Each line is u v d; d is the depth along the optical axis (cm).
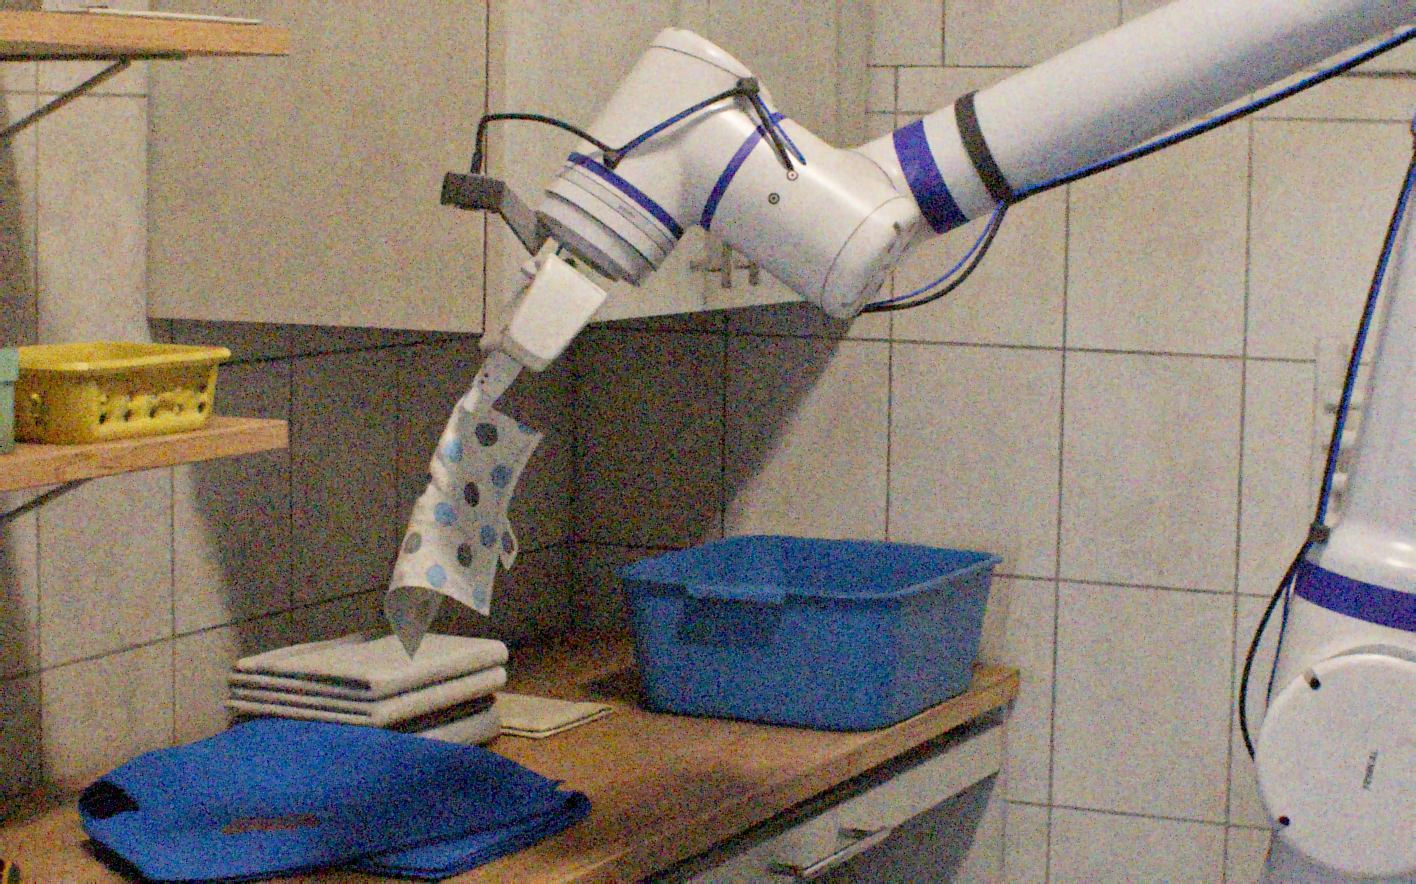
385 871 225.8
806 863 272.5
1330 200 302.4
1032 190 217.6
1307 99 302.5
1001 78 316.7
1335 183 302.0
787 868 263.9
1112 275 313.2
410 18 251.7
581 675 313.0
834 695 283.9
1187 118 215.5
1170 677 313.9
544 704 291.6
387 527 306.1
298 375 289.3
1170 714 314.2
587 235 208.0
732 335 332.8
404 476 308.7
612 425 340.3
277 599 288.1
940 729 299.2
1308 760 196.6
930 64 320.1
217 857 226.0
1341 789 196.2
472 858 229.7
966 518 322.5
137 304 264.7
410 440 309.4
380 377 303.3
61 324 254.7
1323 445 294.8
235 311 261.7
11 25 199.7
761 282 298.0
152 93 263.8
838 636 282.4
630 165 208.2
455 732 268.8
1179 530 312.2
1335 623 197.2
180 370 222.4
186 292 263.9
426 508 208.9
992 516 321.2
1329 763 196.2
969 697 306.5
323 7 255.4
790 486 331.2
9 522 249.6
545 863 231.0
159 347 230.5
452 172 208.9
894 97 322.2
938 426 323.1
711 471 335.3
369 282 255.5
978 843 322.7
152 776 238.2
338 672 256.7
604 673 314.4
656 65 210.1
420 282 253.3
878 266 207.5
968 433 321.6
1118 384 313.8
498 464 212.7
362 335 299.7
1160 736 314.8
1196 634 312.2
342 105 255.3
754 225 208.0
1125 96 213.8
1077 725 318.8
